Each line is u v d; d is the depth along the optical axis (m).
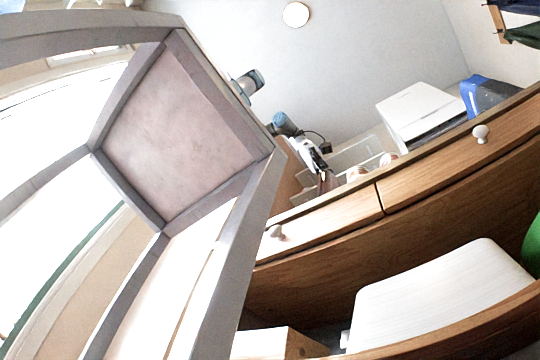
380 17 1.678
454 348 0.234
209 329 0.145
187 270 0.703
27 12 0.077
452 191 0.421
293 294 0.592
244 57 1.847
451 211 0.445
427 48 1.773
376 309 0.331
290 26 1.711
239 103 0.406
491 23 1.147
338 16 1.688
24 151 1.407
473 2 1.188
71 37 0.135
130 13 0.220
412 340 0.229
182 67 0.347
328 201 0.592
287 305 0.626
